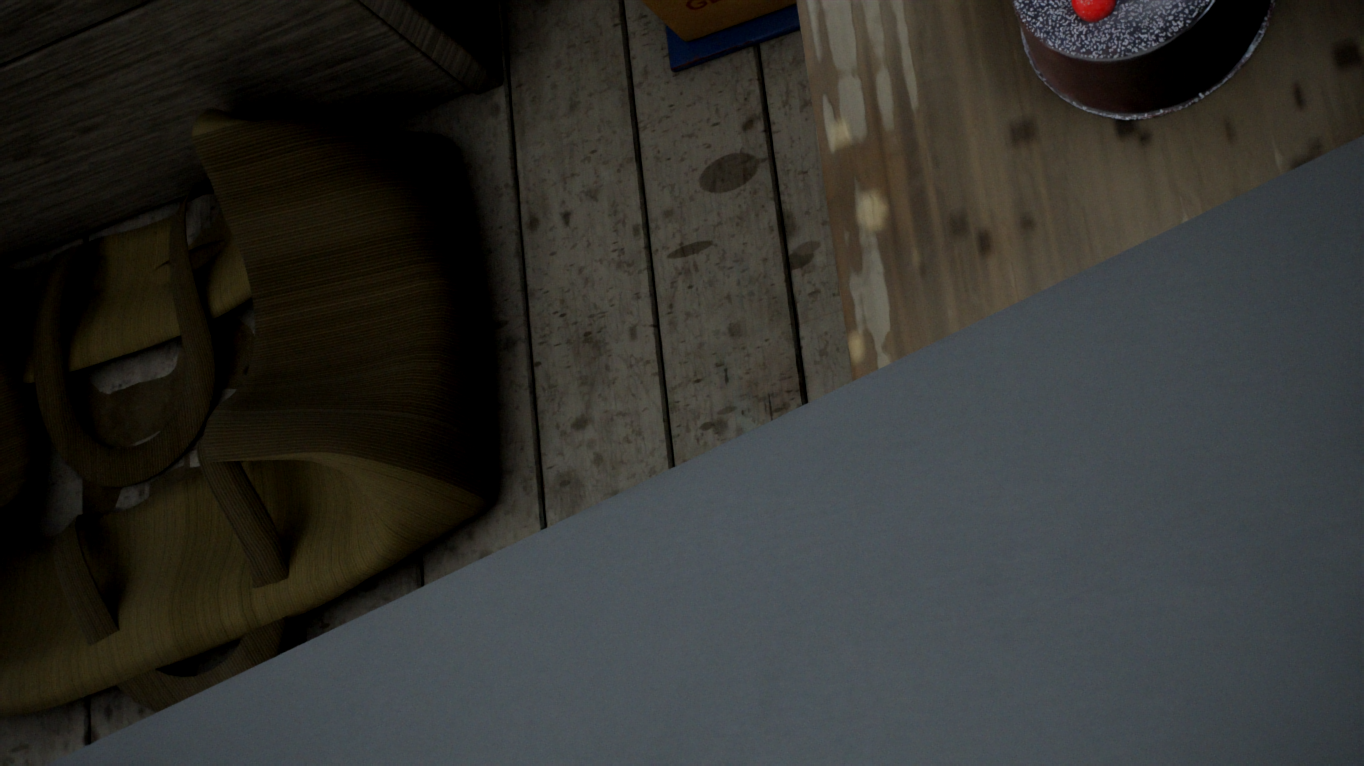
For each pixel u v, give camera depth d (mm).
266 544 1385
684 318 1355
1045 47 267
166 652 1404
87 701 1465
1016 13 270
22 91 1419
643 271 1379
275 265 1425
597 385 1367
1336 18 263
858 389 56
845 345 1301
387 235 1386
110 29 1369
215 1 1356
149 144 1494
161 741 60
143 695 1413
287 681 59
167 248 1559
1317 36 263
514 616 53
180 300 1504
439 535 1366
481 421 1371
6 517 1546
